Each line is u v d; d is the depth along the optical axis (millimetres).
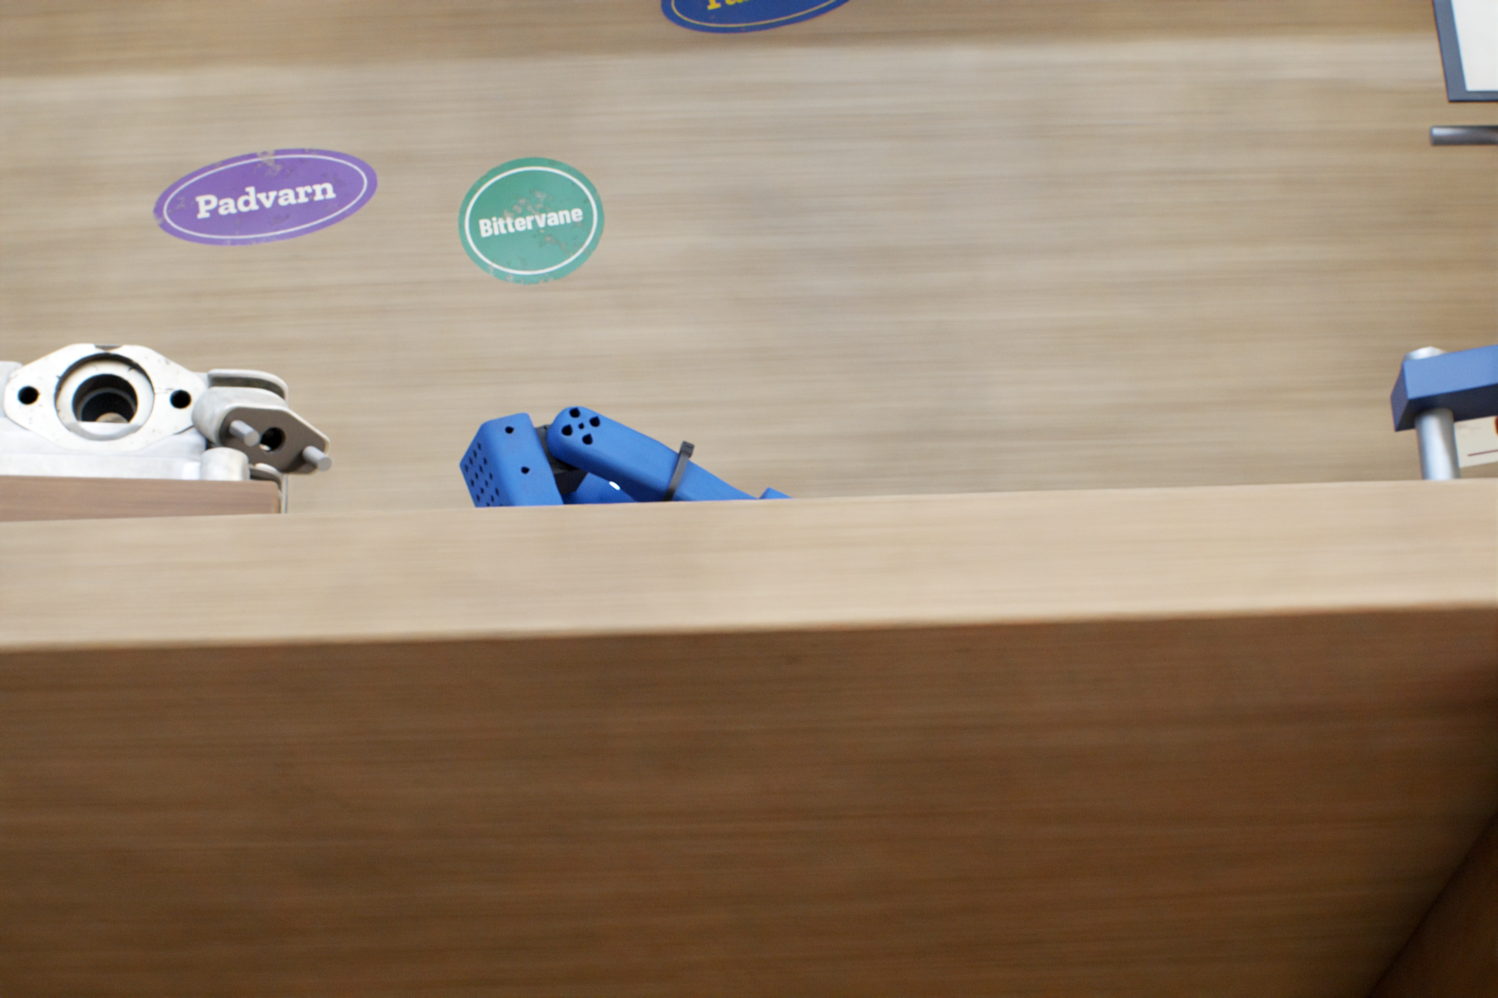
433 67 1651
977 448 1557
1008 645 857
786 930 1113
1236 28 1654
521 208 1616
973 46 1651
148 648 844
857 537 852
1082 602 844
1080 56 1648
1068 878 1064
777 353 1579
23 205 1622
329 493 1552
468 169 1626
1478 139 1426
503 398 1572
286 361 1582
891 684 883
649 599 846
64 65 1657
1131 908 1101
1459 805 1004
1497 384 1377
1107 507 855
